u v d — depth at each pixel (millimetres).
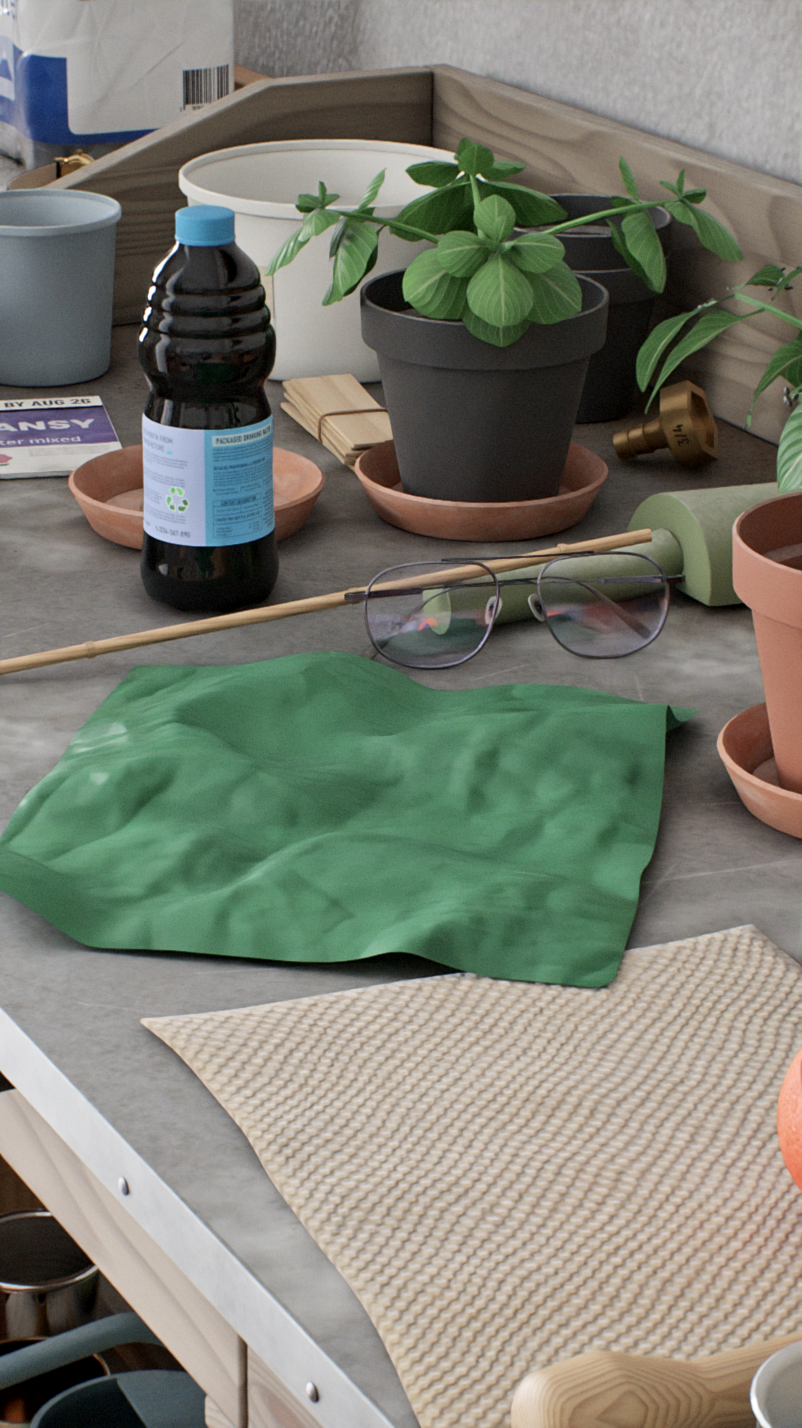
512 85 1859
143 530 1451
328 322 1693
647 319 1644
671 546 1399
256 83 1818
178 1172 953
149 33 1938
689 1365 816
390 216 1671
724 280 1631
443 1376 853
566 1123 979
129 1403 1618
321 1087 998
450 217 1547
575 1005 1050
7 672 1311
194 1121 981
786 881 1143
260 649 1350
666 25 1710
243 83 2072
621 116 1763
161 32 1941
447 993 1057
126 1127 977
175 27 1944
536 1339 870
